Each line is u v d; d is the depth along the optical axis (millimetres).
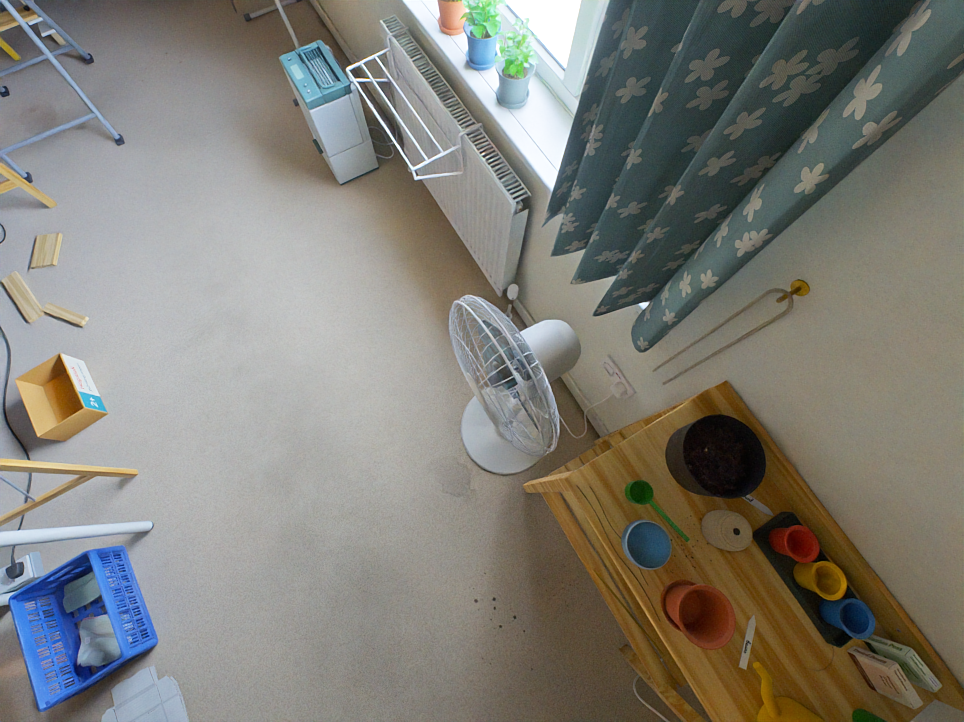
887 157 465
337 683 1469
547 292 1526
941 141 418
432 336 1874
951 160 419
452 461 1705
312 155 2192
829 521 799
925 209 457
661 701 1448
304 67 1709
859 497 726
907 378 560
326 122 1772
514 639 1509
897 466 634
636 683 1465
